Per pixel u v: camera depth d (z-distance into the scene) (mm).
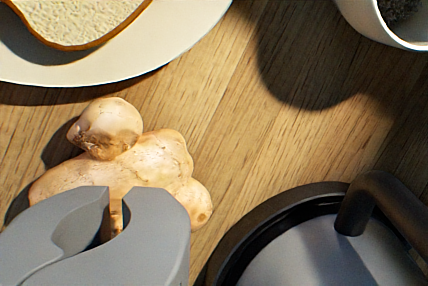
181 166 302
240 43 320
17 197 291
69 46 246
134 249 192
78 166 275
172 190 304
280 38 333
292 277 331
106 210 249
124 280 175
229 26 312
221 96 329
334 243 348
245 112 342
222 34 312
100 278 173
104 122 265
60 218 202
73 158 282
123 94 297
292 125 365
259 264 351
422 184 462
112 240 194
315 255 340
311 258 338
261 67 334
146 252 191
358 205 339
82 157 279
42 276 169
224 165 351
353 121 392
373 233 371
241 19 314
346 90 376
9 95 268
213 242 373
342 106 381
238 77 329
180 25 282
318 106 370
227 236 371
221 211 365
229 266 368
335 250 342
